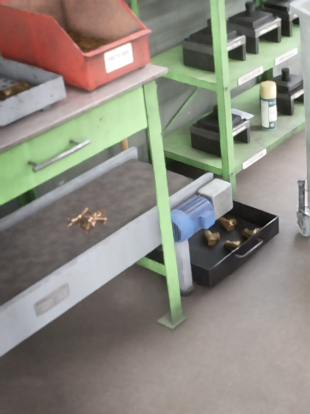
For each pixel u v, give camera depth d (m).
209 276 2.657
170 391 2.298
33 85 1.964
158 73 2.085
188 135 3.366
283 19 3.308
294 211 3.117
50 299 2.180
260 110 3.572
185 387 2.312
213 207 2.588
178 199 2.531
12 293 2.149
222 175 3.133
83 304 2.636
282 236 2.970
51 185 2.925
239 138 3.313
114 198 2.564
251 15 3.181
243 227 2.991
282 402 2.260
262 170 3.394
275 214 3.099
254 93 3.730
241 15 3.199
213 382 2.328
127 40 1.994
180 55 3.165
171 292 2.474
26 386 2.318
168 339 2.488
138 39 2.048
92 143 1.999
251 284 2.723
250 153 3.228
